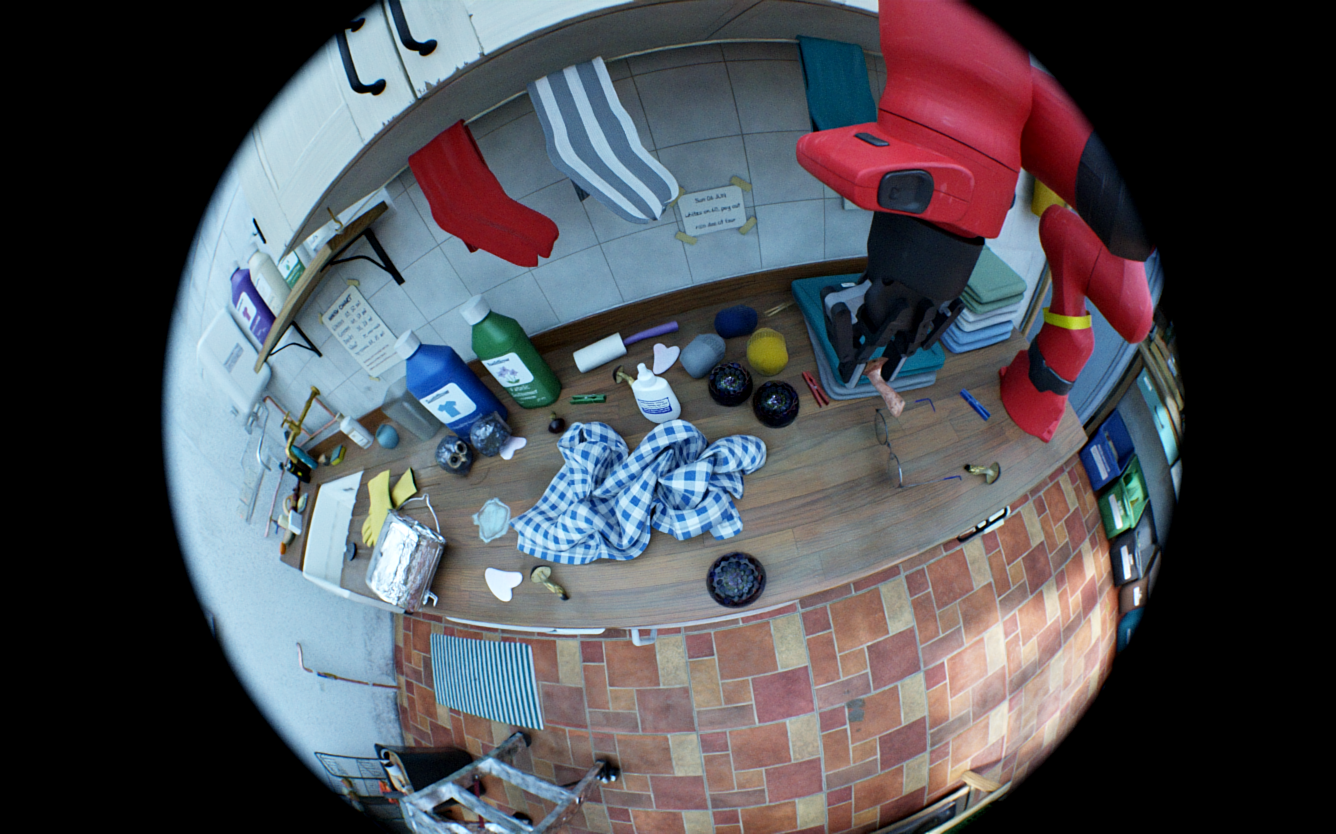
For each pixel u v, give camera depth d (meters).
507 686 1.021
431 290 0.565
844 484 0.424
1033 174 0.064
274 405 0.604
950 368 0.475
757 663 0.960
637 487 0.419
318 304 0.463
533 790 0.503
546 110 0.199
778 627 1.027
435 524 0.546
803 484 0.442
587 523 0.410
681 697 0.932
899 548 0.348
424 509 0.583
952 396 0.444
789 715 0.793
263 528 0.576
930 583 0.923
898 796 0.332
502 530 0.508
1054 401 0.279
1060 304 0.208
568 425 0.609
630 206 0.304
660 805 0.596
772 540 0.408
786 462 0.468
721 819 0.506
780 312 0.650
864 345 0.219
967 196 0.082
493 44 0.101
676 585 0.403
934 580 0.922
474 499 0.561
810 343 0.587
